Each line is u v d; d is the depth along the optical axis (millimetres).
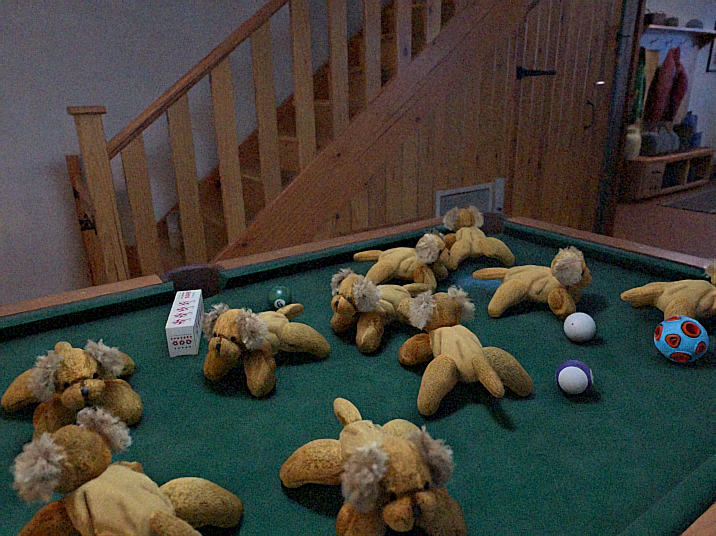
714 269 1037
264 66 2248
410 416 772
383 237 1537
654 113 5712
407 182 2882
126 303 1134
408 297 1033
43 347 1006
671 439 711
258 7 3135
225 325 807
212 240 2903
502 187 3298
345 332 1042
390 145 2733
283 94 3370
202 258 2317
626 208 5300
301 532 574
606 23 3467
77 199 2816
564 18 3223
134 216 2107
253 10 3123
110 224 2059
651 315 1089
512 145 3258
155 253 2194
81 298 1119
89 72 2731
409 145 2822
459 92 2925
